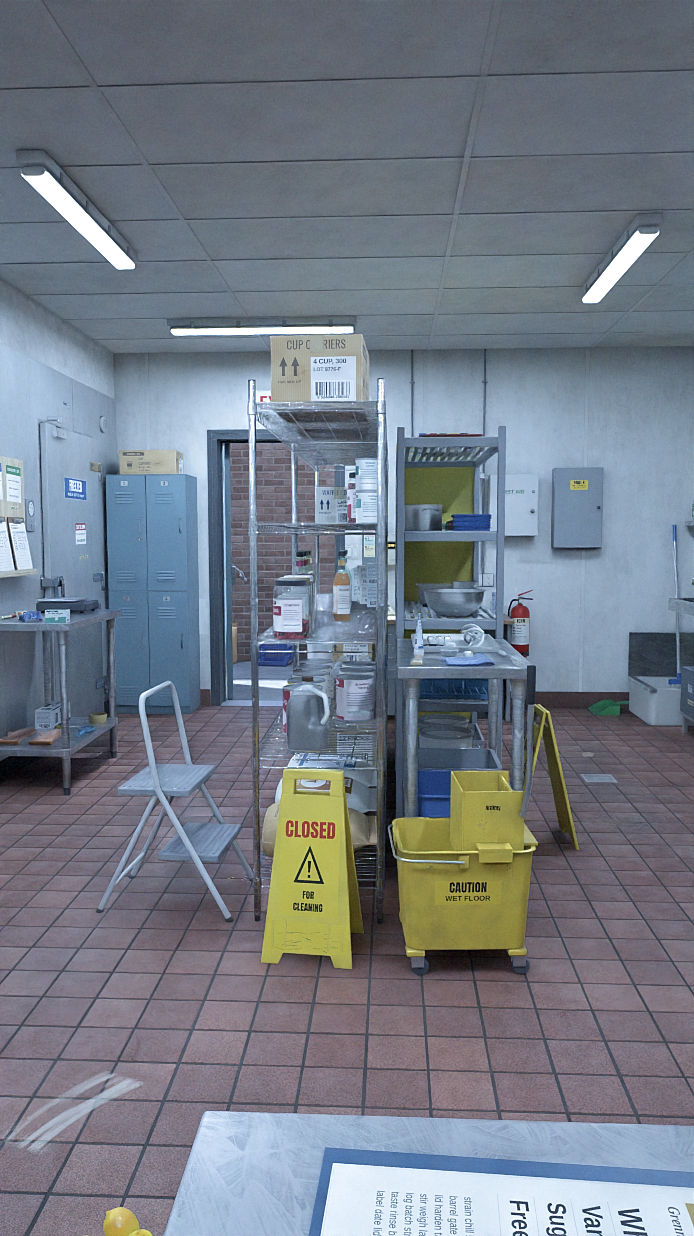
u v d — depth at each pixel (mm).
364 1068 2318
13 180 3661
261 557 9800
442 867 2742
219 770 5271
